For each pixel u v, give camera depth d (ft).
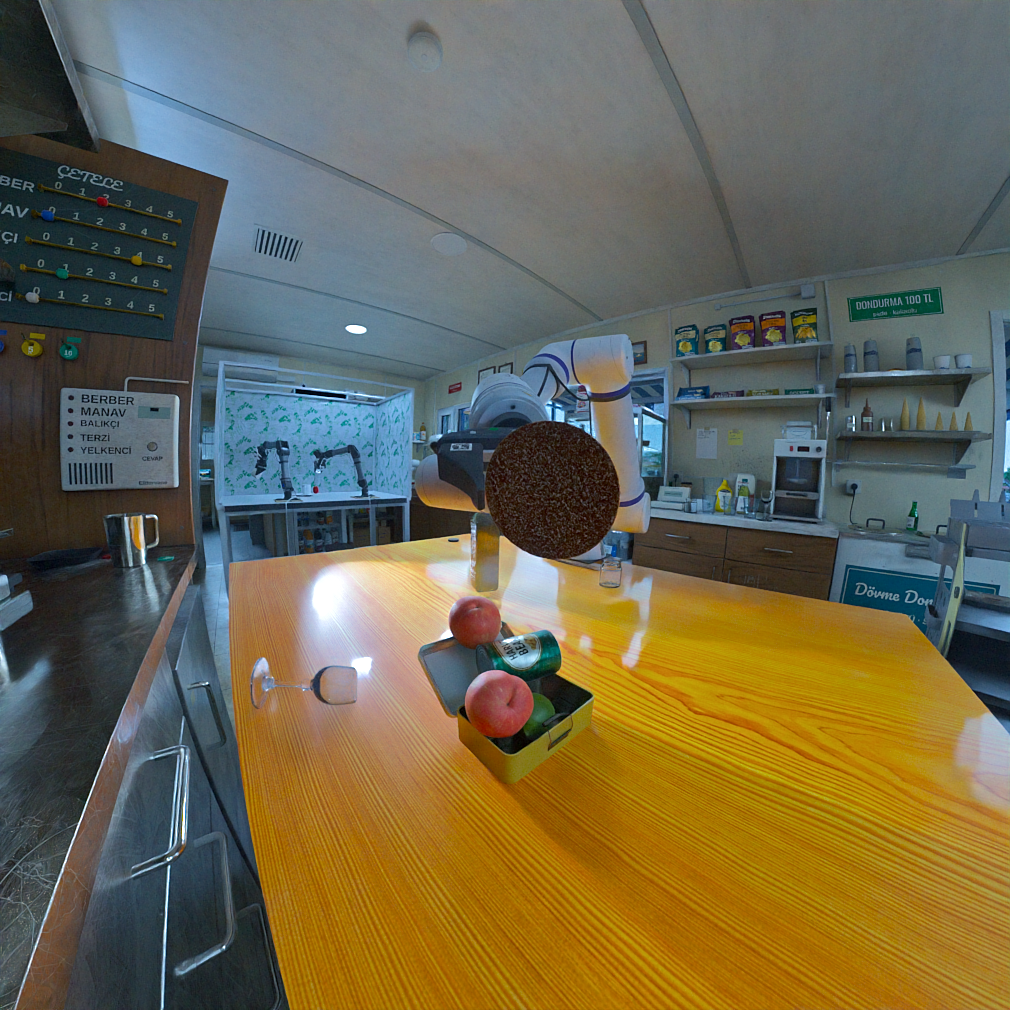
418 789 0.975
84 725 0.468
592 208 4.241
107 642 0.793
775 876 0.584
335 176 3.385
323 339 9.462
